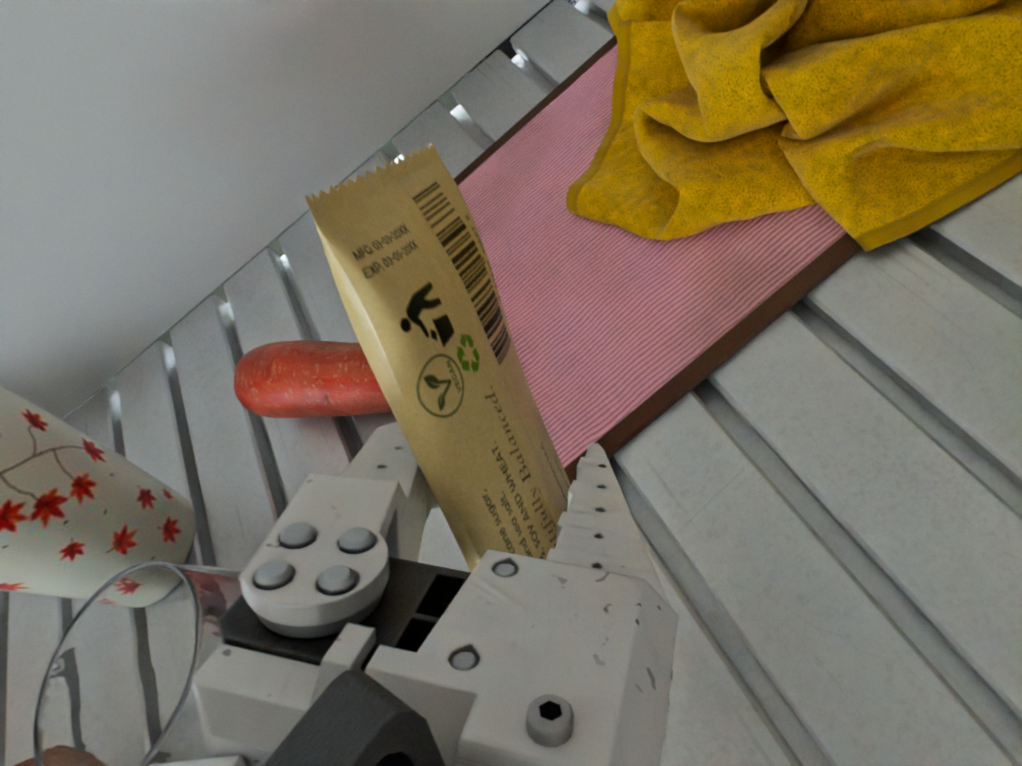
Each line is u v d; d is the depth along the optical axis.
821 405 0.270
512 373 0.182
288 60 0.429
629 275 0.335
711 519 0.270
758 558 0.256
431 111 0.478
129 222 0.450
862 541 0.244
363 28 0.435
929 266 0.275
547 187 0.387
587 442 0.305
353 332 0.413
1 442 0.308
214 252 0.484
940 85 0.290
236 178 0.459
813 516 0.265
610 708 0.099
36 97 0.390
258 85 0.431
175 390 0.479
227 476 0.407
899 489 0.245
